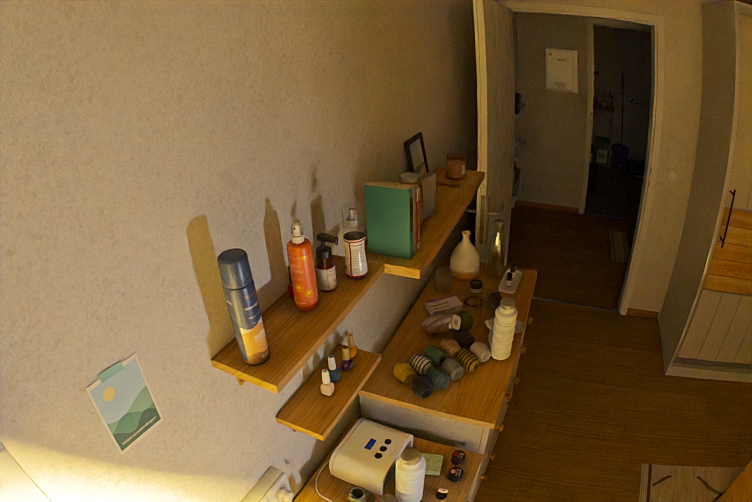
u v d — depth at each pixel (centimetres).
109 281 54.6
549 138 412.8
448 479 105.7
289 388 100.0
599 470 161.6
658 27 186.1
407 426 128.7
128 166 55.4
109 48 48.7
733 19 121.5
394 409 127.9
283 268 92.3
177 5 57.1
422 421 124.5
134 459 58.9
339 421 128.2
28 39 37.8
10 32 35.3
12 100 37.9
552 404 209.7
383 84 124.2
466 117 218.3
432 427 123.6
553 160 419.6
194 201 67.7
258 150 80.1
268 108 80.8
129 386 58.3
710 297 179.3
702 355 191.2
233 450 82.7
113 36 48.8
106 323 54.4
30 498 36.6
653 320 253.6
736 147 146.6
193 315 70.2
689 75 187.8
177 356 67.5
